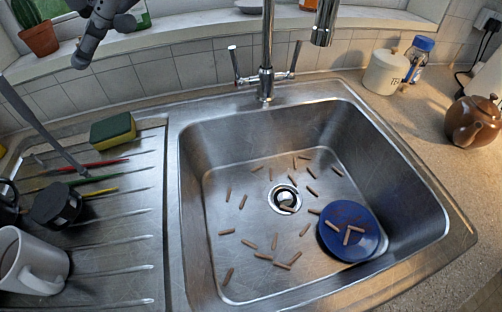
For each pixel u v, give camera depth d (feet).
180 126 1.389
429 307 0.627
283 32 1.511
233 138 1.625
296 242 1.376
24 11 0.998
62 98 1.407
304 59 1.747
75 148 1.307
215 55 1.530
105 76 1.402
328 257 1.294
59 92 1.362
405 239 1.148
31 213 0.787
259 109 1.491
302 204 1.572
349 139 1.673
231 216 1.523
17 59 1.378
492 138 0.984
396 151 1.212
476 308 2.376
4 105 1.244
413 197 1.114
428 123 1.381
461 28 1.771
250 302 1.129
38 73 1.218
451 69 2.094
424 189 1.033
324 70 1.886
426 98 1.614
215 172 1.799
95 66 1.320
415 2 1.903
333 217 1.455
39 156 1.263
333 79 1.773
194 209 1.257
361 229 1.361
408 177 1.140
